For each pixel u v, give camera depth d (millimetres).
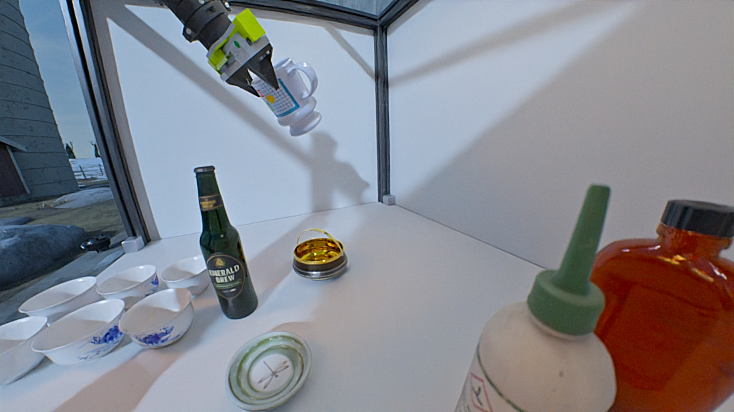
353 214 760
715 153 172
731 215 80
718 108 165
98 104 393
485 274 378
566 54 281
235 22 201
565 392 69
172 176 544
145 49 434
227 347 235
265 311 304
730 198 167
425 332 263
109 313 236
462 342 241
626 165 244
